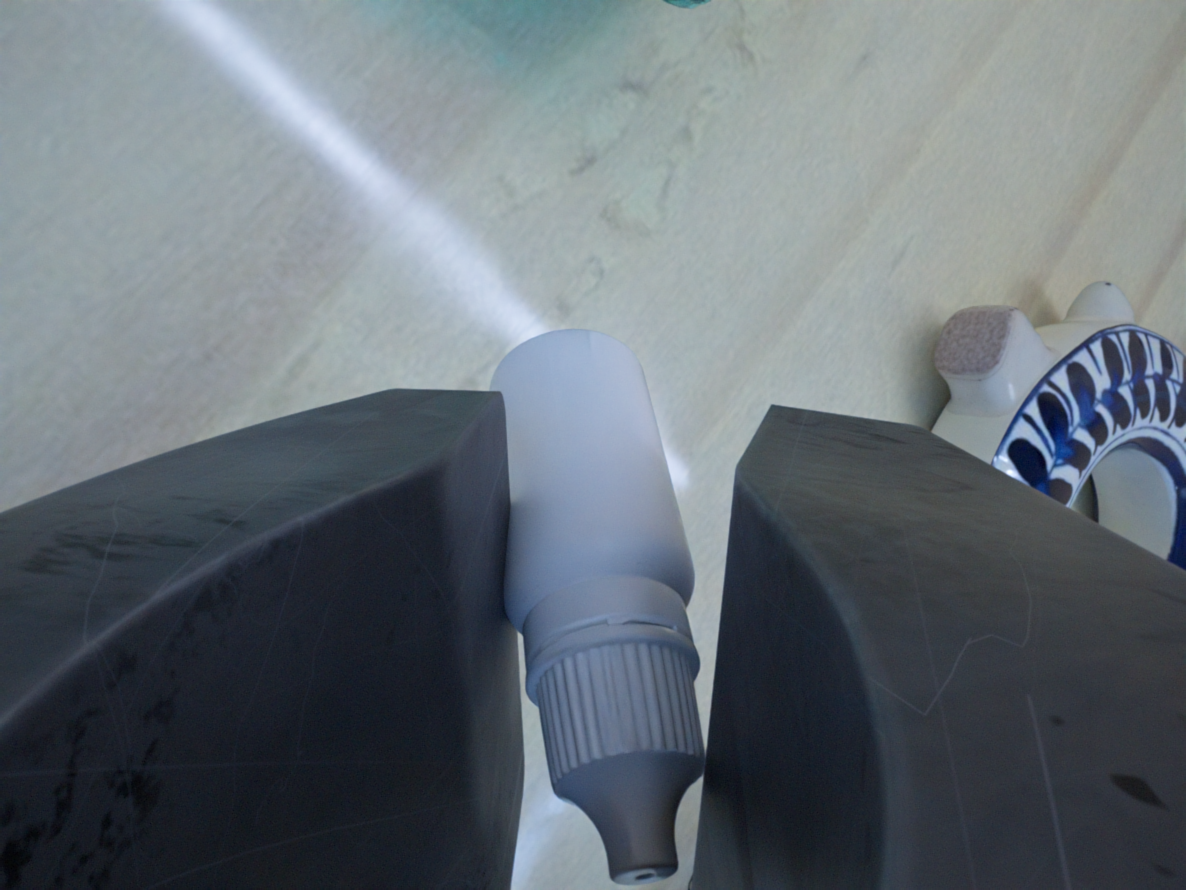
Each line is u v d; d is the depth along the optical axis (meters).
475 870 0.078
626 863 0.068
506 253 0.181
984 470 0.061
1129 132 0.291
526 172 0.181
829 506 0.050
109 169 0.143
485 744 0.079
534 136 0.181
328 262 0.163
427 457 0.057
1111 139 0.286
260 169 0.155
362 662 0.054
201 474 0.053
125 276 0.147
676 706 0.075
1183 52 0.302
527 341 0.105
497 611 0.084
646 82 0.193
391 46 0.164
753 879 0.055
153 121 0.146
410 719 0.061
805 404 0.230
